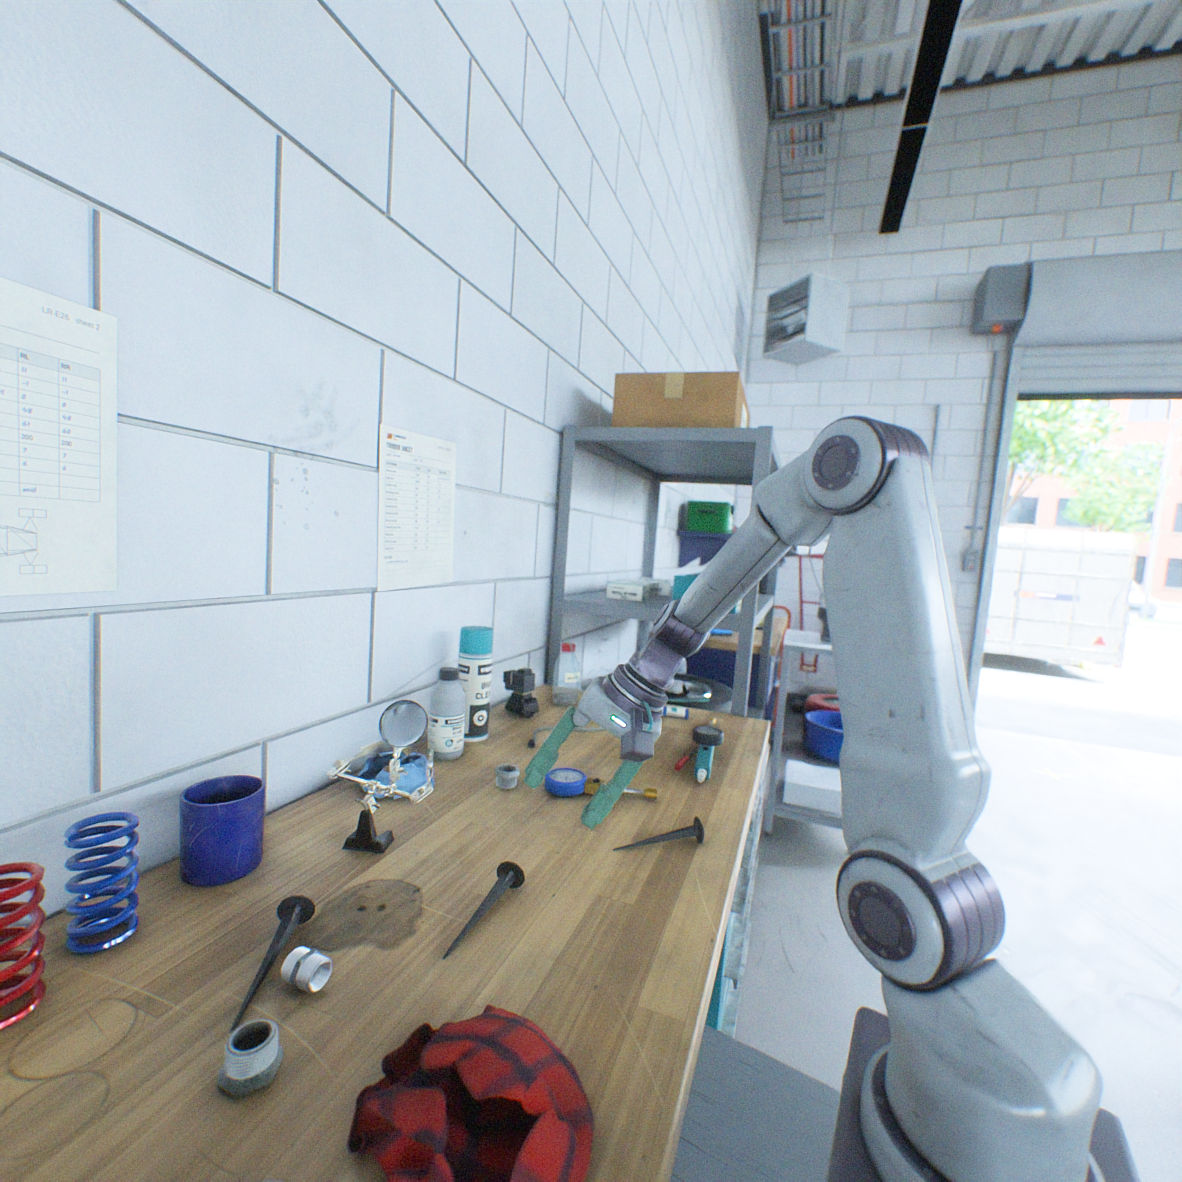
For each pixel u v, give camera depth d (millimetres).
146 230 605
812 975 1800
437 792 895
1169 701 6389
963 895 345
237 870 641
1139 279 3824
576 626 1853
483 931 590
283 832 749
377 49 862
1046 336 4173
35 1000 459
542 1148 360
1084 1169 302
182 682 680
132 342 597
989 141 4375
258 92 697
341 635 908
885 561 376
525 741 1146
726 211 3548
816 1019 1630
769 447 1413
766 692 2581
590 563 1917
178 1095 402
